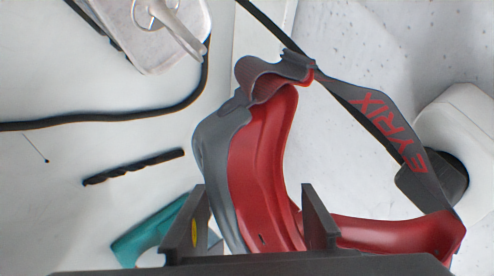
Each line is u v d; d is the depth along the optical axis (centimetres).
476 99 28.8
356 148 42.6
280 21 36.3
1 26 25.1
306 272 10.2
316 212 14.6
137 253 58.3
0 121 29.1
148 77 37.4
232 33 41.7
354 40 34.5
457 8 27.2
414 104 34.3
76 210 43.2
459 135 27.6
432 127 28.7
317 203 15.8
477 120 27.9
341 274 10.1
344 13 33.5
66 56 29.3
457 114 27.6
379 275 10.1
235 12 39.7
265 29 38.2
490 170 27.6
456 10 27.4
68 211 42.3
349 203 49.4
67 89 31.4
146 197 52.2
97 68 32.2
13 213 36.4
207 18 22.0
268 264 10.6
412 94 33.8
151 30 19.9
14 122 29.6
